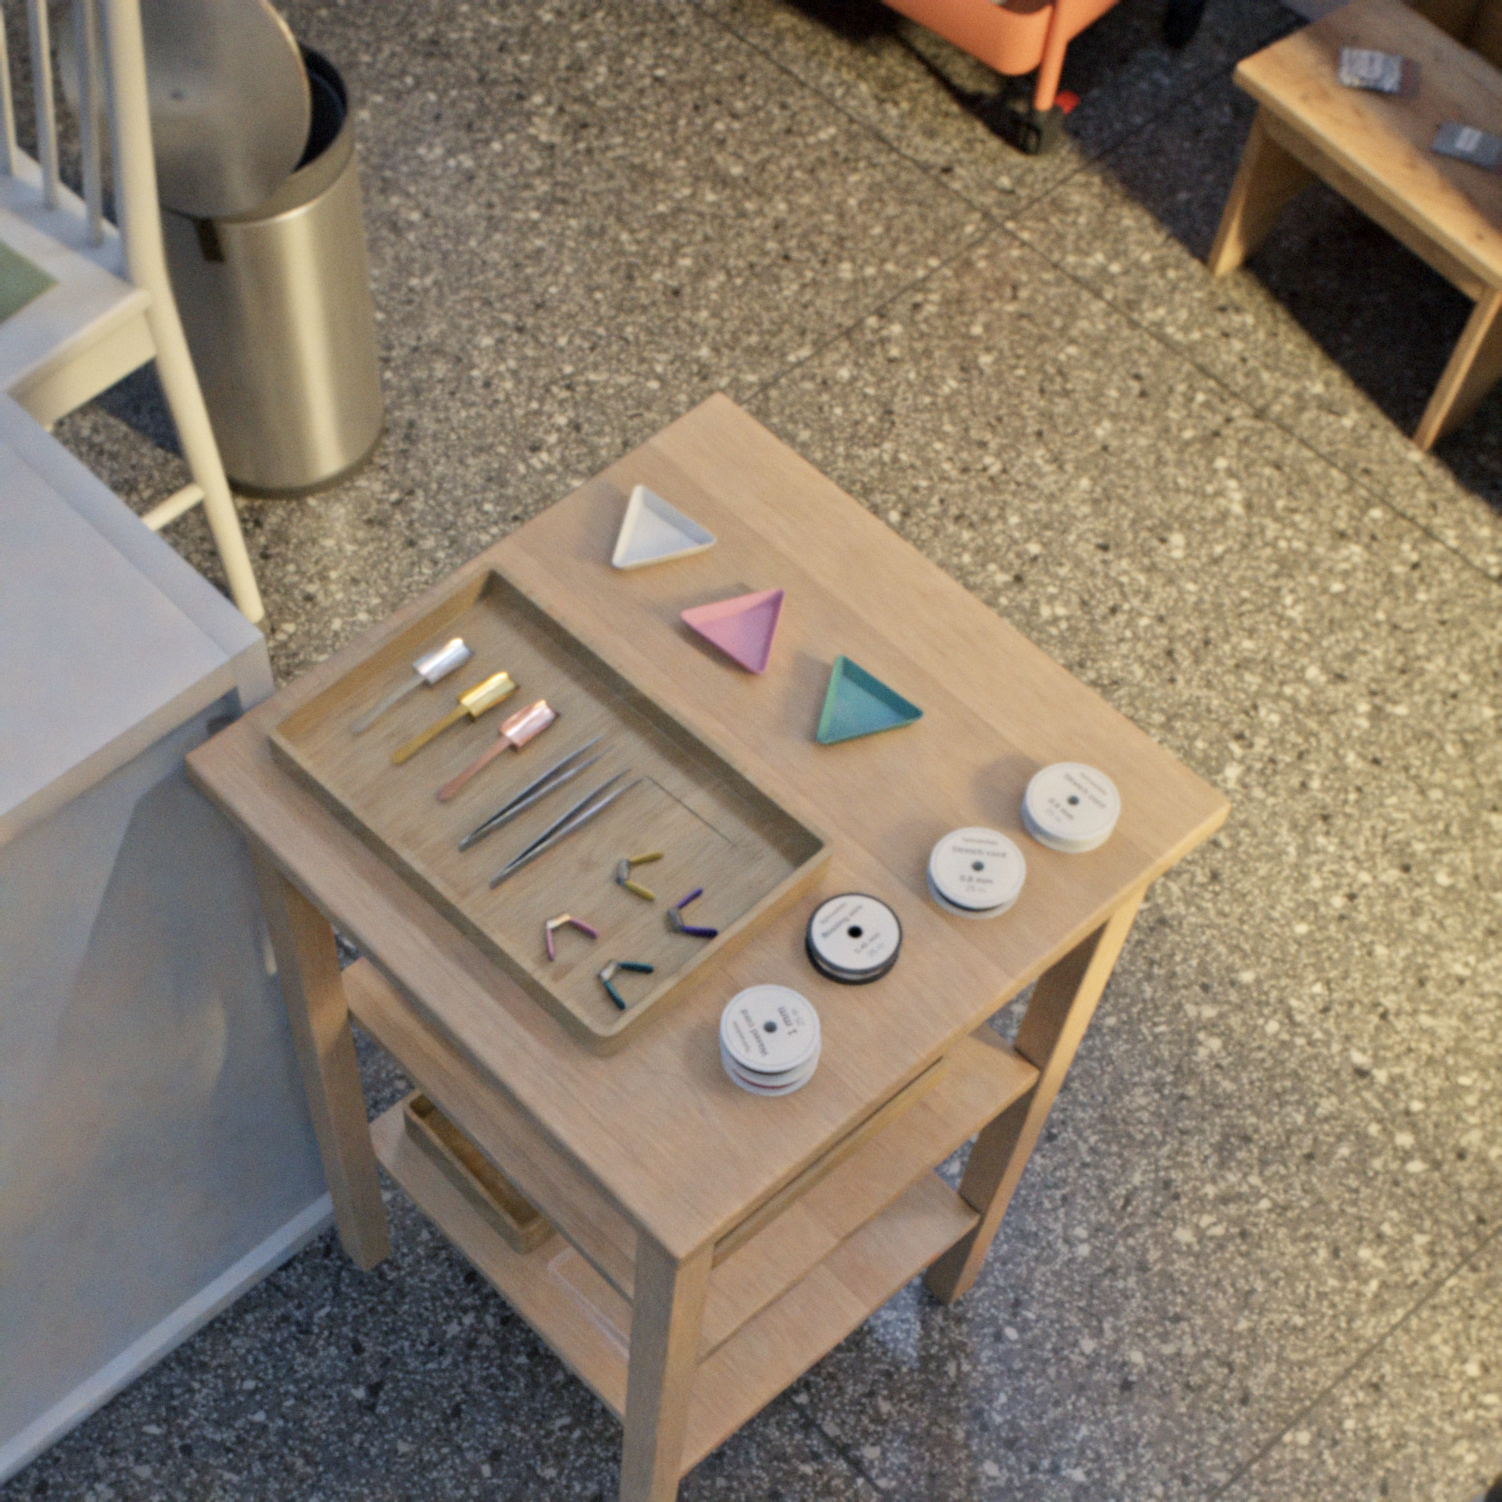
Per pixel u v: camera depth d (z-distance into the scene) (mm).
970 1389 1867
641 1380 1419
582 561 1339
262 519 2302
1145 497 2292
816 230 2470
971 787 1261
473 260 2460
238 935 1516
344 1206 1810
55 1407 1848
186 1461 1852
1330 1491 1823
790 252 2456
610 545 1344
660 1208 1149
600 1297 1704
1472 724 2158
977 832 1230
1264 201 2364
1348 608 2224
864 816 1254
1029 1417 1856
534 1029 1197
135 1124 1603
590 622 1319
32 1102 1482
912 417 2346
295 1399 1874
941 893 1225
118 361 1859
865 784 1263
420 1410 1868
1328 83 2194
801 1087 1178
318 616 2244
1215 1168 1954
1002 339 2393
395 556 2277
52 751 1232
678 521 1344
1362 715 2166
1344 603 2226
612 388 2373
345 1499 1835
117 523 1304
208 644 1263
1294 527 2271
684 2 2640
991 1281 1910
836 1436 1851
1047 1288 1907
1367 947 2050
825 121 2546
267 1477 1845
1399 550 2255
